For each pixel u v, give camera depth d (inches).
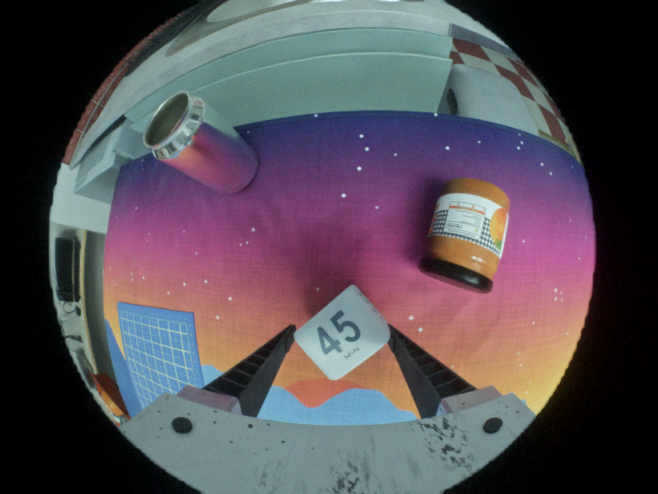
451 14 5.13
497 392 2.08
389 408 7.23
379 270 8.00
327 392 7.84
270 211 9.19
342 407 7.63
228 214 9.65
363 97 11.94
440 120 8.06
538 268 6.47
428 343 7.29
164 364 9.61
